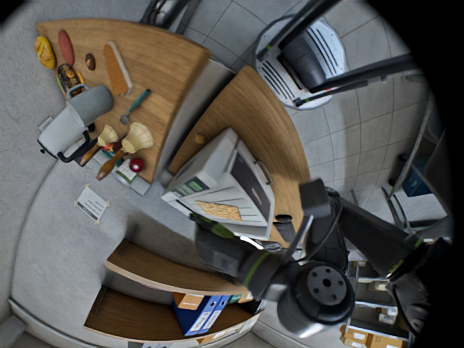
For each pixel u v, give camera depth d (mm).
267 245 896
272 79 207
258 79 96
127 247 361
